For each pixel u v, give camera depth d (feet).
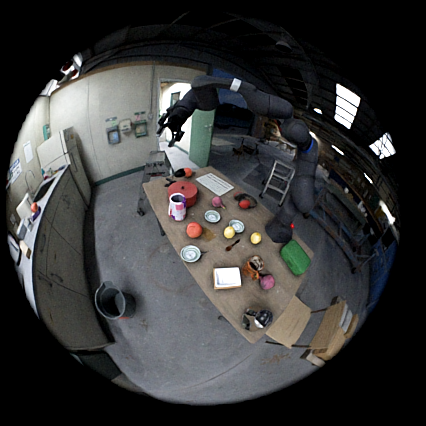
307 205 1.384
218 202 2.651
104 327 1.650
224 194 3.197
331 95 6.563
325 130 18.677
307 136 0.938
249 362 1.369
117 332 1.726
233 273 1.685
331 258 4.244
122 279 3.206
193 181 3.480
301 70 6.211
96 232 4.252
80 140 4.070
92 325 1.176
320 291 2.997
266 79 15.687
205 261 1.874
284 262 1.907
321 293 2.903
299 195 1.486
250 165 11.232
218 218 2.504
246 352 1.739
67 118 2.450
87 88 2.121
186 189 2.689
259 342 1.980
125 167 7.447
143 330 2.107
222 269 1.648
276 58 6.934
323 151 23.249
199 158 8.978
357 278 2.509
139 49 4.045
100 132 4.768
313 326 1.799
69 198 2.931
